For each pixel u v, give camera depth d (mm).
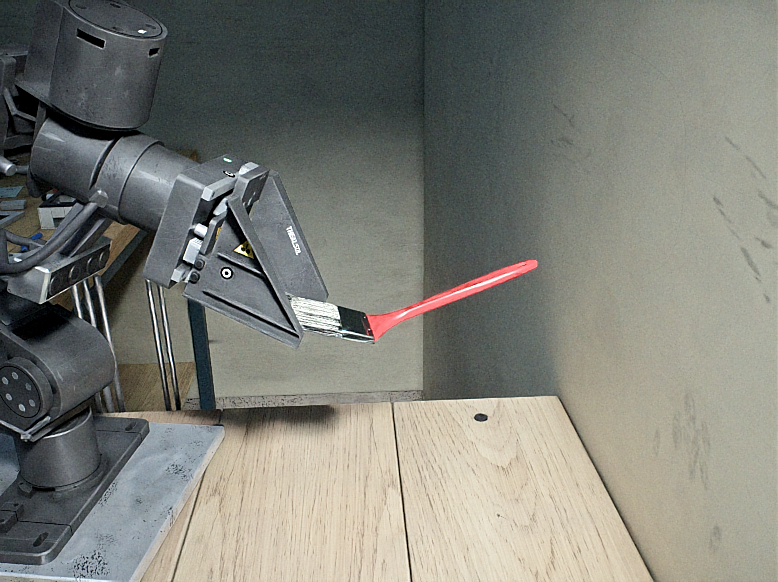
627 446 597
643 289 553
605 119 623
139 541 572
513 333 1018
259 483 658
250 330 2372
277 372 2432
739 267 414
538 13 830
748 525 413
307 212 2240
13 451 687
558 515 612
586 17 664
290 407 776
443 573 554
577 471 667
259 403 2465
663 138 509
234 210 443
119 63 441
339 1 2027
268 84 2098
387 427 738
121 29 442
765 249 387
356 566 562
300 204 2230
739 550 424
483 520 608
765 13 380
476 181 1281
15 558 549
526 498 633
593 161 658
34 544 559
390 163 2198
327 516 615
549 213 811
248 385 2444
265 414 764
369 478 662
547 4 792
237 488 651
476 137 1266
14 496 609
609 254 624
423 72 2107
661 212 516
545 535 590
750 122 398
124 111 461
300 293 553
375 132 2162
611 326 625
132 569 544
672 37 490
